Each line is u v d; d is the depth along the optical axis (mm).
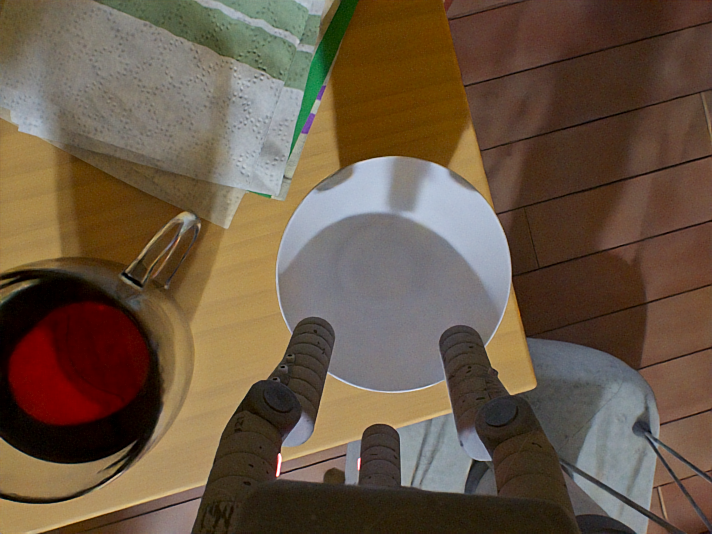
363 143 259
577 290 1019
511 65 981
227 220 246
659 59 999
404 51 257
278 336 262
